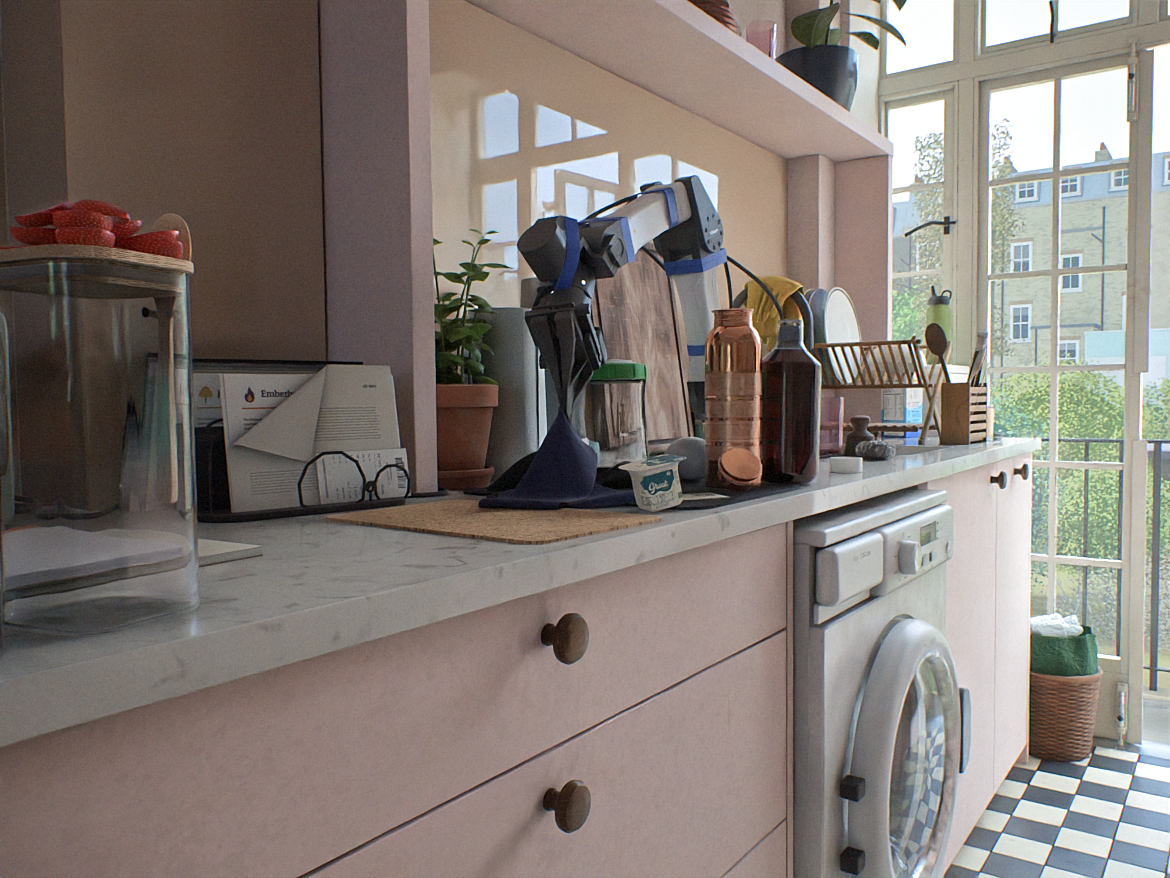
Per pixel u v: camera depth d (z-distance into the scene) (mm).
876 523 1357
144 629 514
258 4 1166
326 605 570
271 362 1091
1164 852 2064
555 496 1063
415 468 1180
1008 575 2309
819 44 2546
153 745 503
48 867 460
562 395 1112
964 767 1598
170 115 1074
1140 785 2415
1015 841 2122
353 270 1231
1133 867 2000
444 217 1575
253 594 603
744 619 1094
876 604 1371
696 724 1003
